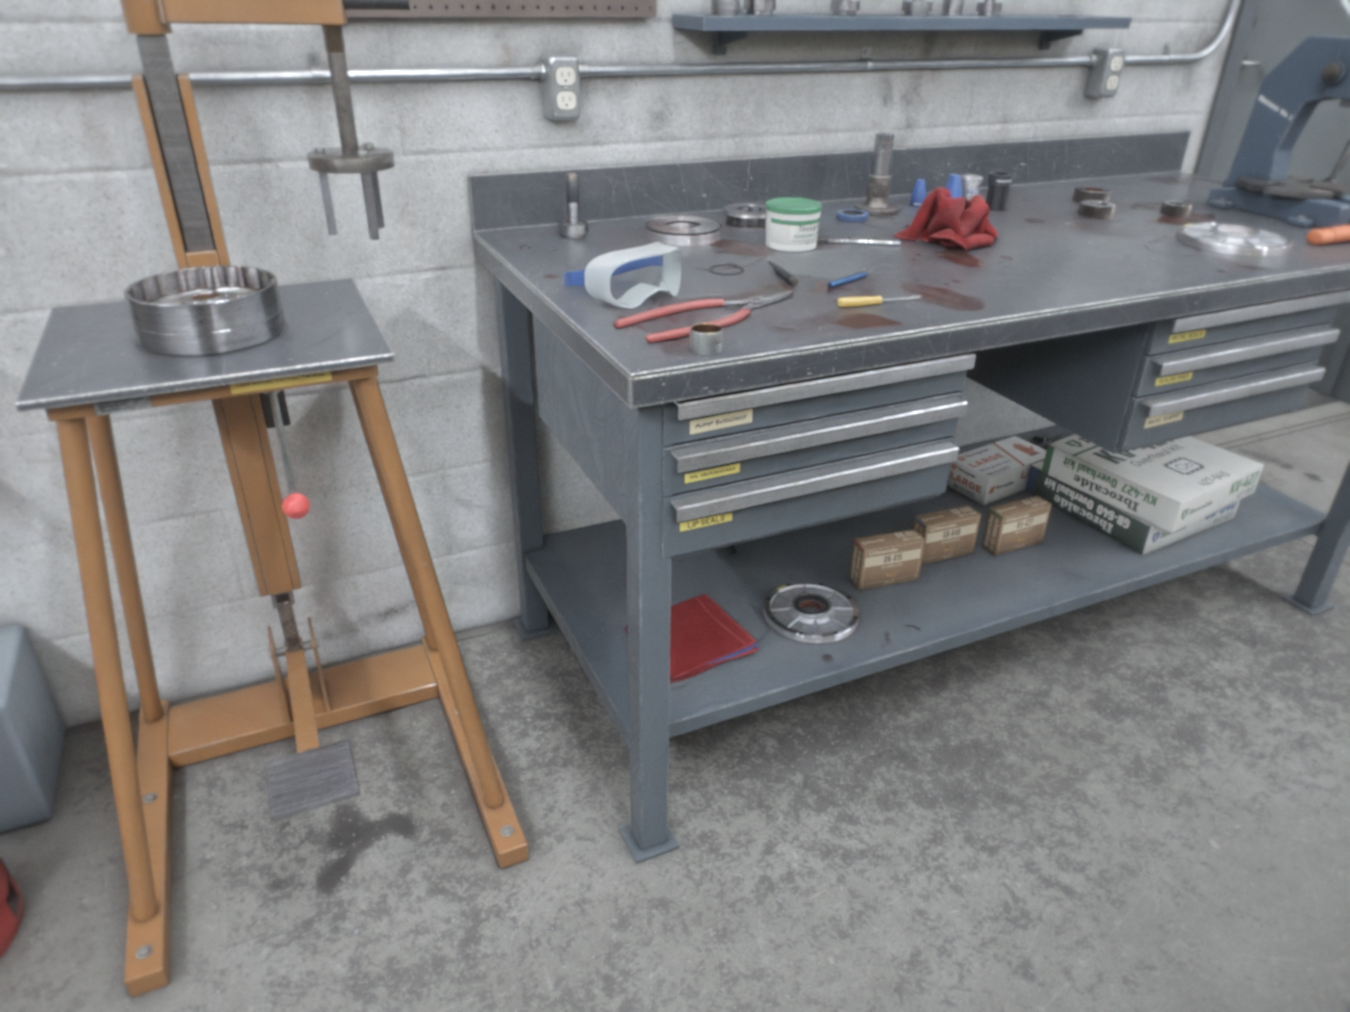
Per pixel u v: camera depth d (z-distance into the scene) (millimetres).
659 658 1384
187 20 1262
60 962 1384
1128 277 1510
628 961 1401
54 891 1490
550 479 2016
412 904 1480
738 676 1641
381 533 1903
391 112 1561
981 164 2110
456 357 1802
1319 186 1901
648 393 1127
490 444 1917
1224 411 1703
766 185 1906
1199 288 1469
